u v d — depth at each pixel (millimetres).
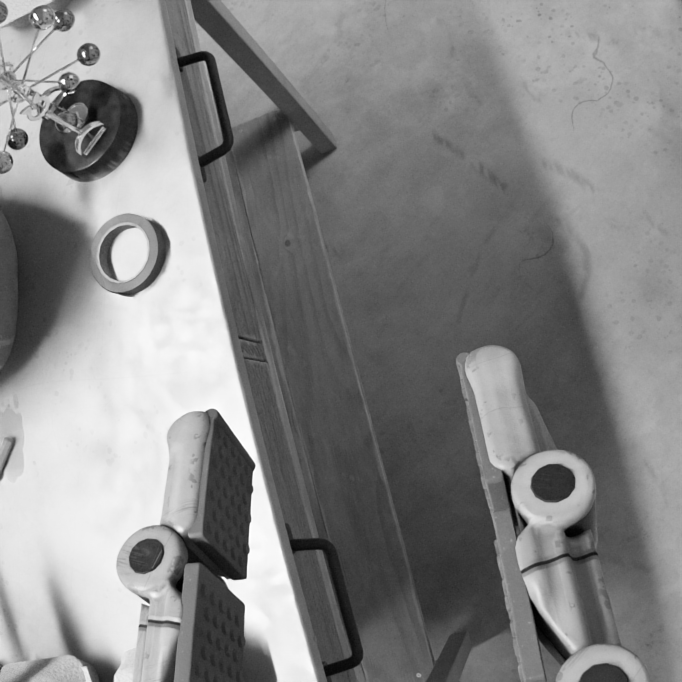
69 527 664
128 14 697
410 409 1496
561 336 1427
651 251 1390
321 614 730
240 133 1429
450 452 1467
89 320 675
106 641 645
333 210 1575
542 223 1454
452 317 1488
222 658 146
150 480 644
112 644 643
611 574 1360
